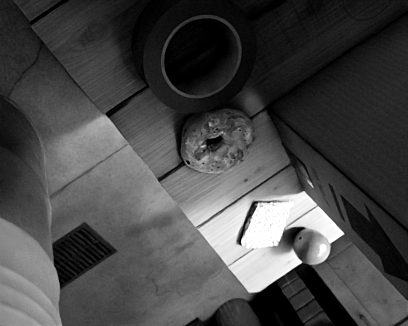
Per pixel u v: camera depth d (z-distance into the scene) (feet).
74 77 1.294
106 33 1.259
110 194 5.073
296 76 1.623
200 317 7.232
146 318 6.657
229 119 1.496
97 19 1.227
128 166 4.953
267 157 1.799
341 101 1.473
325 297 8.214
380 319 5.782
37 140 4.165
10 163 3.138
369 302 6.003
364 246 1.570
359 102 1.431
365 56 1.585
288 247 2.218
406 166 1.173
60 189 4.767
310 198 2.064
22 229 2.622
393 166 1.192
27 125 4.030
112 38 1.274
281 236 2.142
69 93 4.212
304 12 1.482
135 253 5.776
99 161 4.775
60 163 4.599
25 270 2.401
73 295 5.759
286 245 2.201
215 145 1.609
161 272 6.195
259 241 2.052
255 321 6.884
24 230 2.642
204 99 1.333
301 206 2.071
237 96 1.568
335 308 7.691
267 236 2.055
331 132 1.392
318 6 1.490
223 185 1.789
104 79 1.335
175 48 1.370
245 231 1.976
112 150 4.763
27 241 2.622
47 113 4.236
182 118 1.528
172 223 5.735
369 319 5.821
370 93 1.437
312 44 1.570
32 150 3.726
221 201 1.837
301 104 1.558
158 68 1.216
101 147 4.687
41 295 2.410
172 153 1.596
